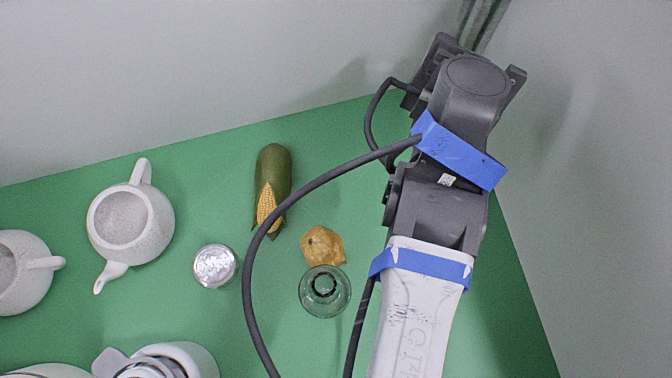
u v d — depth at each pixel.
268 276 0.791
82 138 0.742
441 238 0.395
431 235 0.395
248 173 0.833
